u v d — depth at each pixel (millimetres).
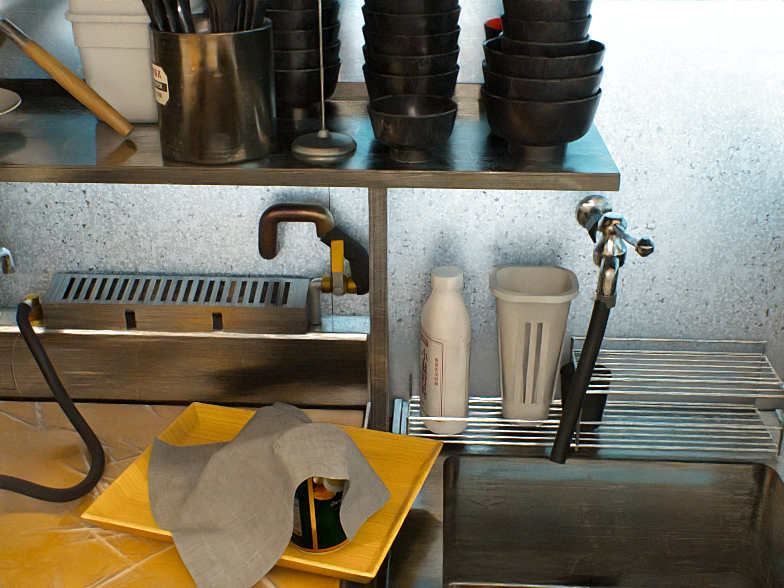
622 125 1300
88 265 1427
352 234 1385
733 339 1422
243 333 1388
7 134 1157
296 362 1401
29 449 1333
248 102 1035
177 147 1051
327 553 1113
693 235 1359
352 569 1056
